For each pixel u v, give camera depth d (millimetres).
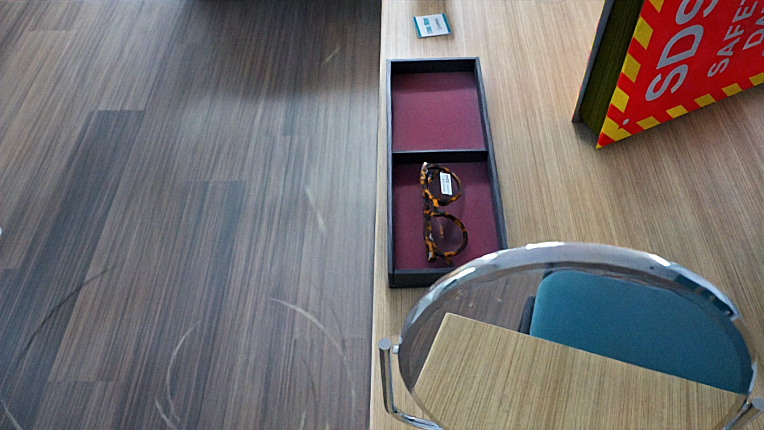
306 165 1784
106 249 1620
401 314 632
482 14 946
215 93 1990
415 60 840
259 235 1634
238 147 1837
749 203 707
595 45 705
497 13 947
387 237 659
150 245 1624
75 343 1453
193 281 1551
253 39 2160
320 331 1455
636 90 709
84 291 1542
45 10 2306
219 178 1763
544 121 799
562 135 782
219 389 1373
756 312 621
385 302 641
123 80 2043
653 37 652
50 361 1427
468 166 746
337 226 1645
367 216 1663
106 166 1804
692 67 726
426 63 843
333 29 2183
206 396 1364
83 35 2203
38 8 2316
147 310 1503
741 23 706
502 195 725
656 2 614
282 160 1799
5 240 1647
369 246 1602
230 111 1935
